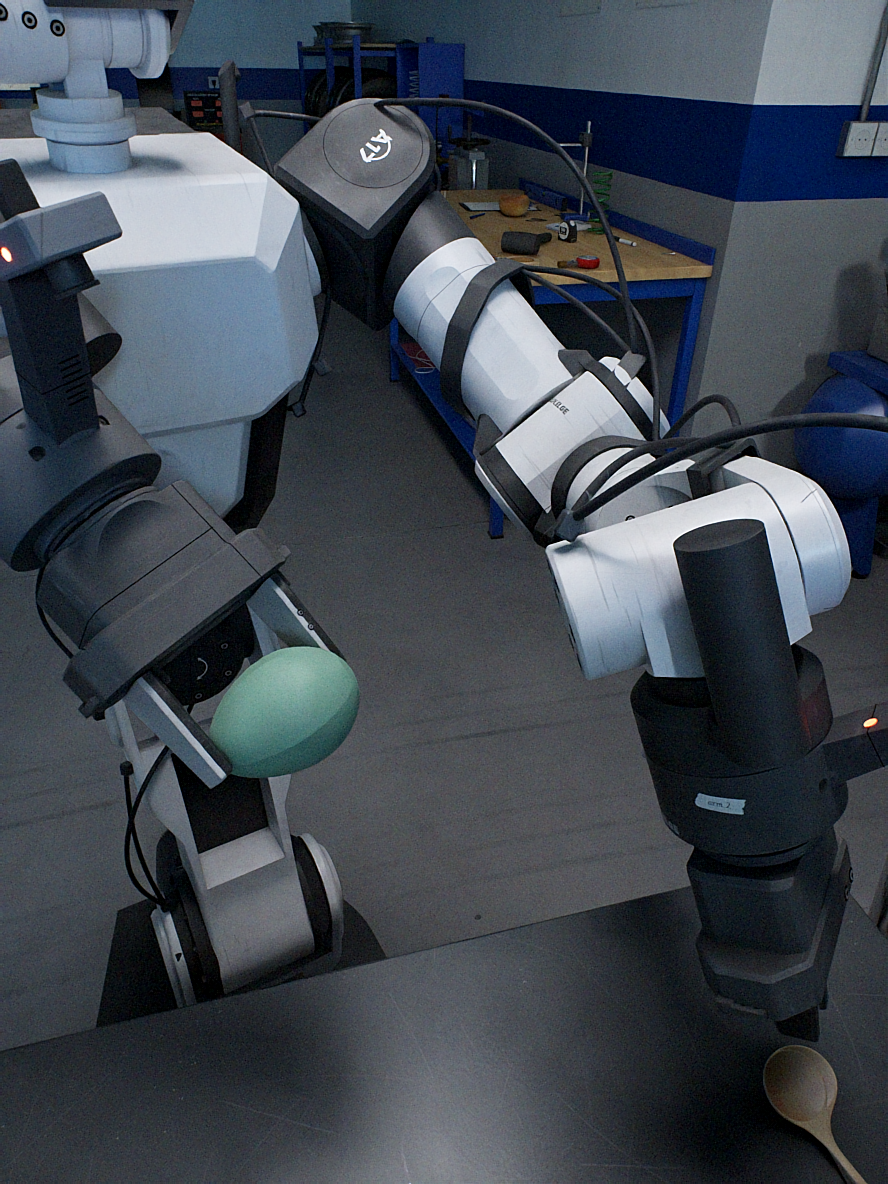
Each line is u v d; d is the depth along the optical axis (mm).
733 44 2312
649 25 2712
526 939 585
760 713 314
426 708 2138
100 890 1659
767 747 318
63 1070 505
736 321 2612
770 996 368
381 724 2084
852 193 2483
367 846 1761
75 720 2080
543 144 3666
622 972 565
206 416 596
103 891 1657
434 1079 504
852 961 574
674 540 344
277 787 831
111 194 513
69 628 381
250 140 7661
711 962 386
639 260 2592
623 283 561
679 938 587
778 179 2398
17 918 1603
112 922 1598
